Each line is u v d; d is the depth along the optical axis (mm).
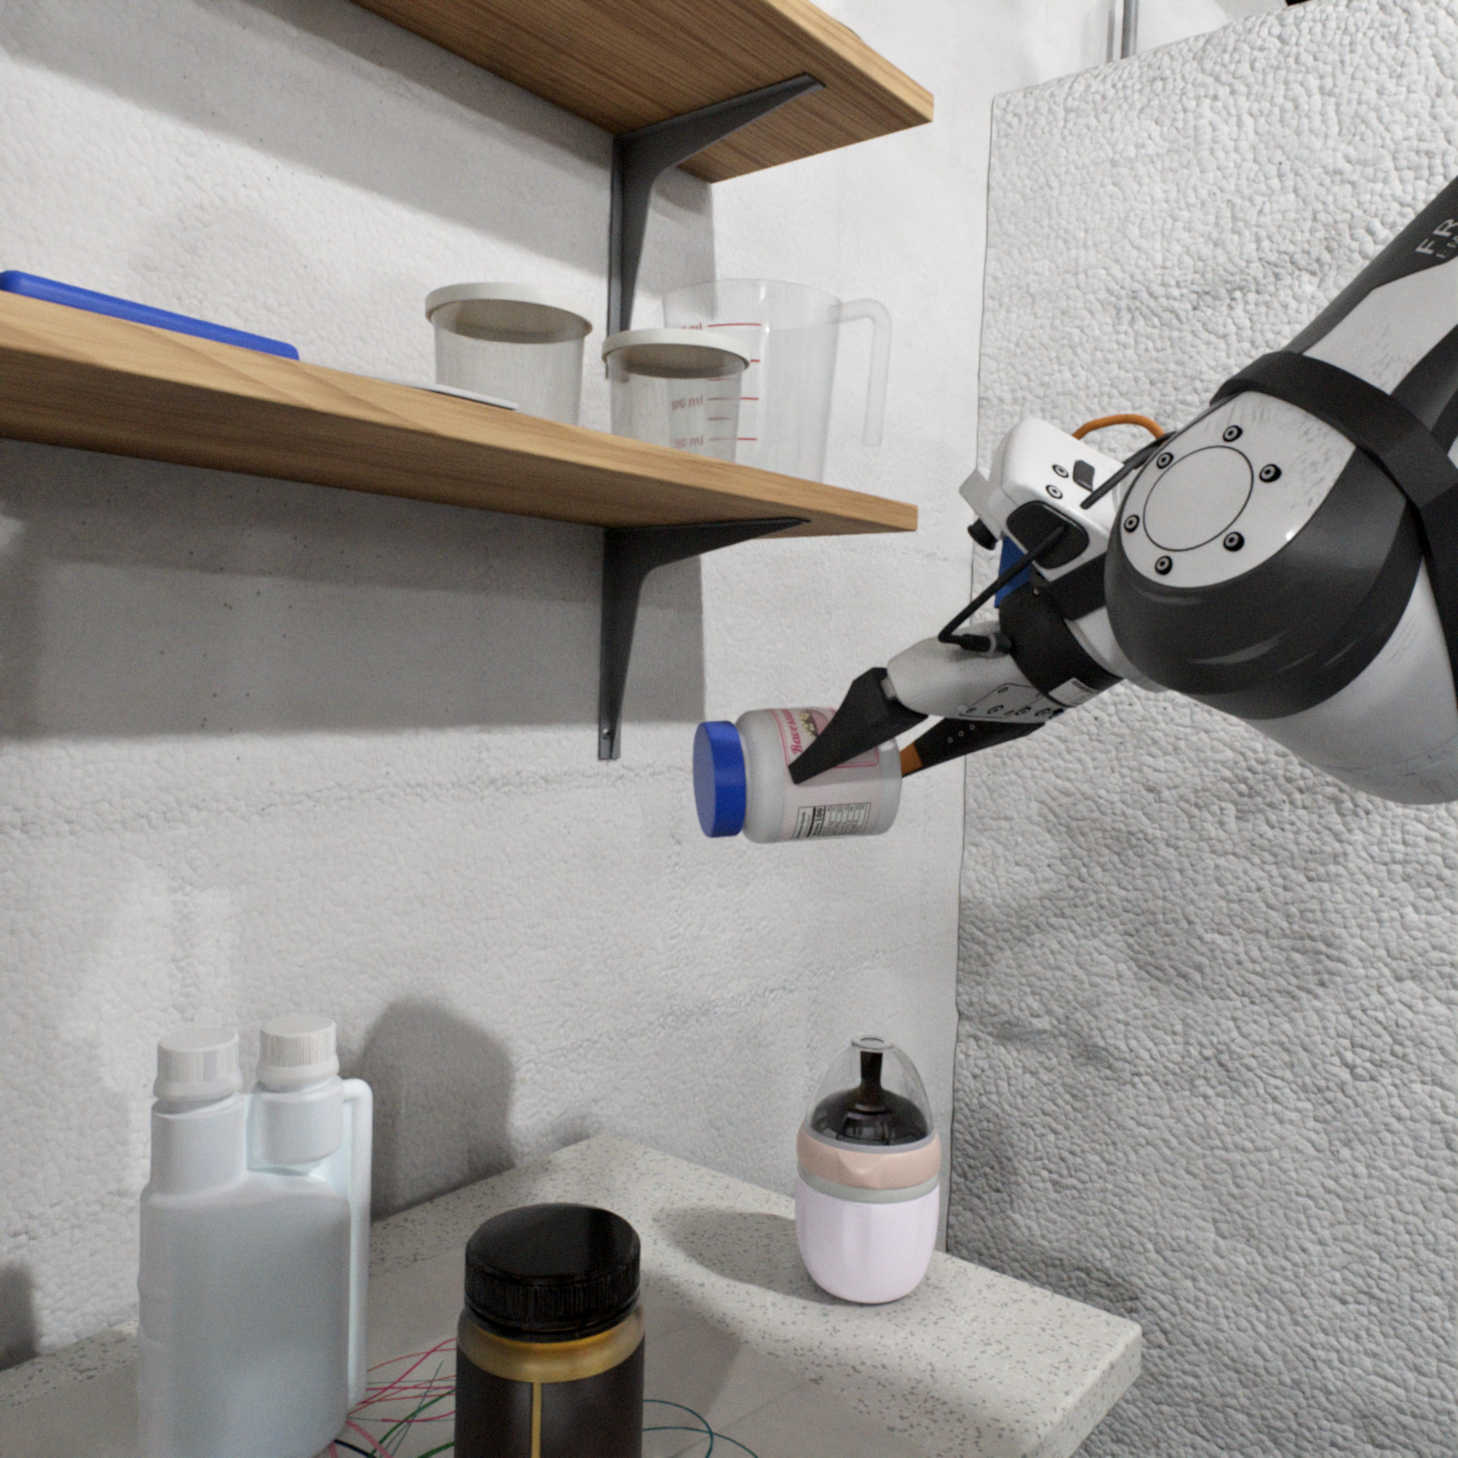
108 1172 660
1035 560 516
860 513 821
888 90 820
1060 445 532
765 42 761
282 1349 519
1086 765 1292
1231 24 1192
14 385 473
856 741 582
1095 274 1270
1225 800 1206
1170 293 1226
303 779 736
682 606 994
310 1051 531
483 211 818
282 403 493
